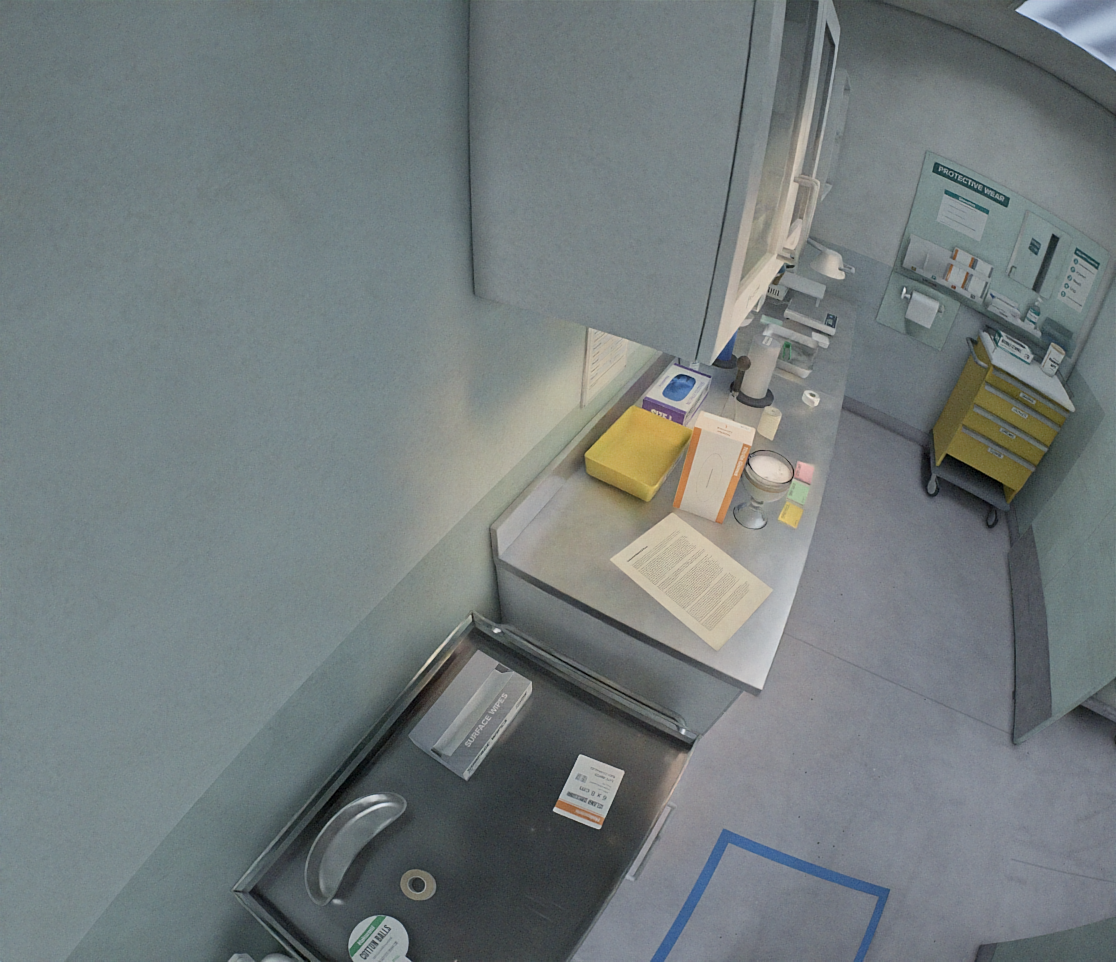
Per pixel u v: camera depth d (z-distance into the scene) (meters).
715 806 1.452
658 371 1.553
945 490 2.622
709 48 0.321
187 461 0.382
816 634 1.935
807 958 1.019
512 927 0.589
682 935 1.133
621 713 0.855
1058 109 1.128
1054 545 1.744
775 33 0.294
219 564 0.456
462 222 0.574
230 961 0.482
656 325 0.550
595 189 0.478
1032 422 1.925
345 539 0.636
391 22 0.325
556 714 0.865
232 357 0.386
